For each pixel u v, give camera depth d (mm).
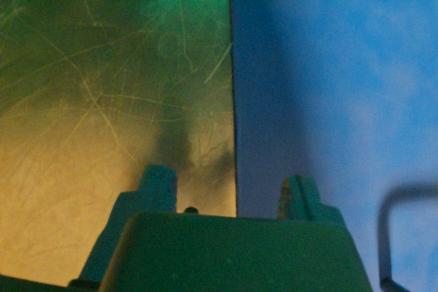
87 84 223
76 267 226
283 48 226
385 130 235
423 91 237
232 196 234
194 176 231
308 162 230
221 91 231
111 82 224
